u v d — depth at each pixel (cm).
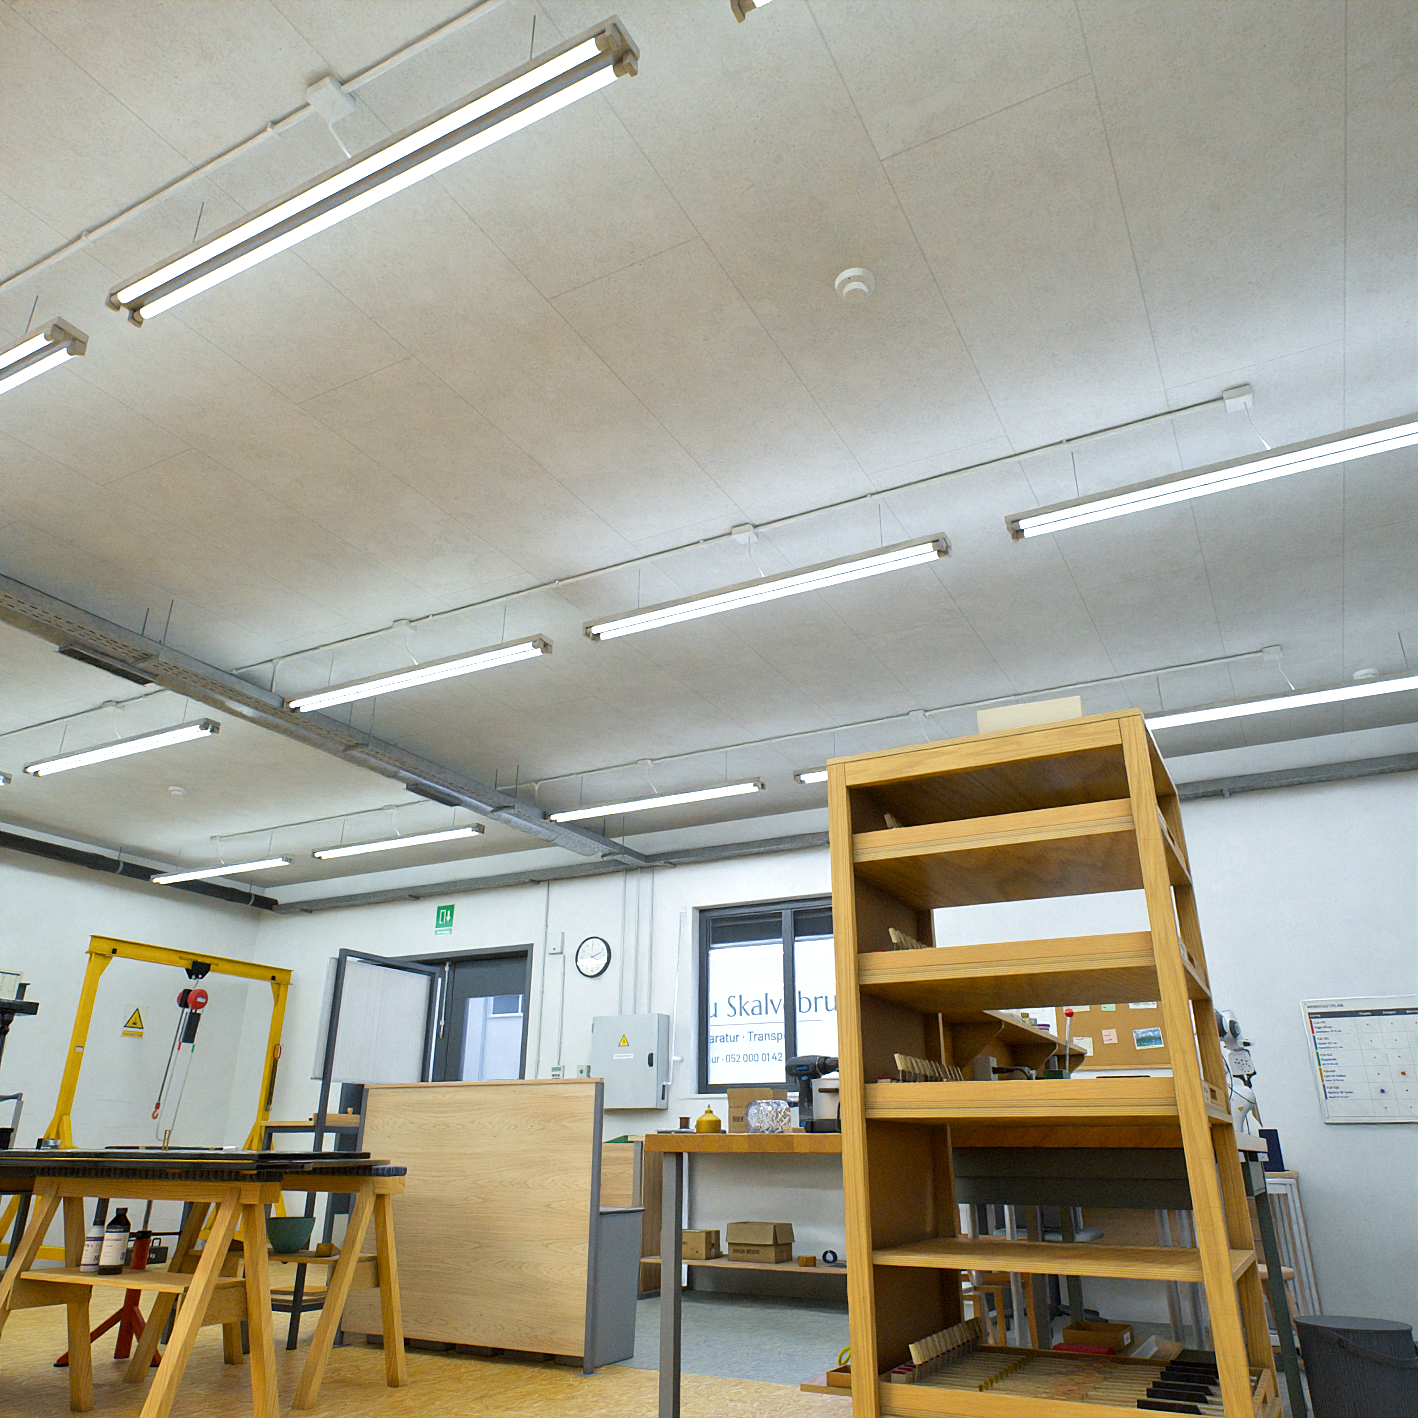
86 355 333.8
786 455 379.1
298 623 502.7
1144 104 251.6
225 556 446.4
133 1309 449.9
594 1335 430.6
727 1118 720.2
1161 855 189.1
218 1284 322.5
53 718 616.0
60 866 847.0
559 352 331.1
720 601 422.8
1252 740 634.9
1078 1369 198.1
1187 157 264.9
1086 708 591.3
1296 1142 567.0
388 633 511.7
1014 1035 332.5
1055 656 530.0
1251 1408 157.5
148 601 483.5
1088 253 293.3
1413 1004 561.1
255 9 232.1
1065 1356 214.7
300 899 985.1
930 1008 242.9
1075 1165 233.0
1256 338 323.2
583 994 806.7
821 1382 321.4
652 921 795.5
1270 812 626.5
